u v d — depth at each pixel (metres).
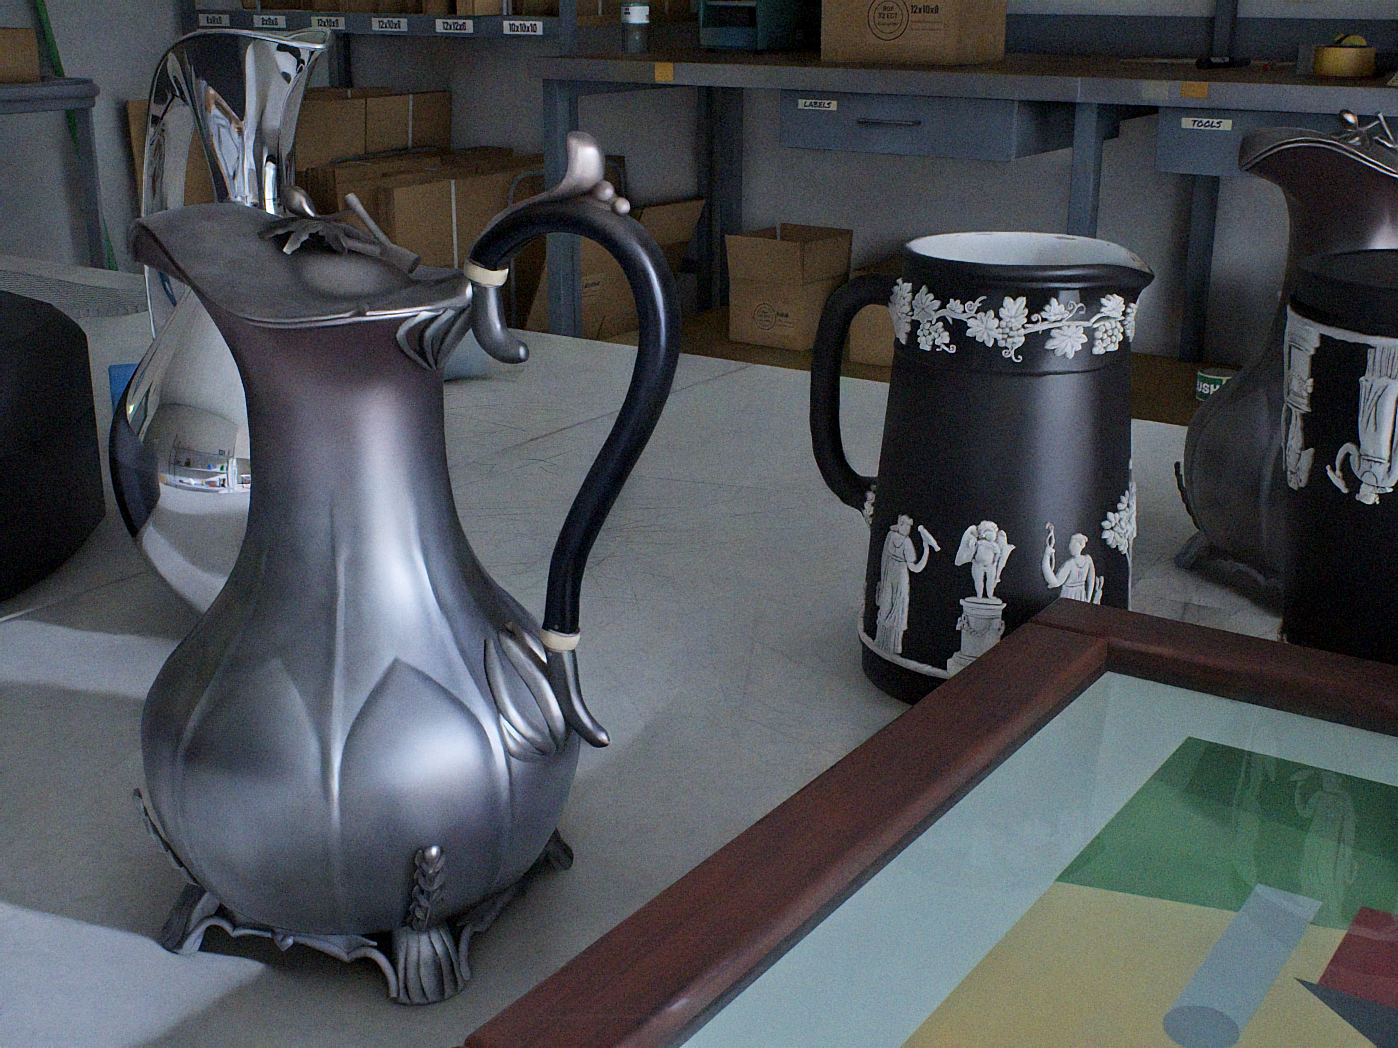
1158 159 3.111
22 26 4.417
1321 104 2.898
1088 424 0.689
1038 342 0.675
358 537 0.508
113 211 4.746
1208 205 3.826
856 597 0.858
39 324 0.882
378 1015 0.513
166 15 4.780
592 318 4.521
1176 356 4.033
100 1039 0.501
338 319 0.474
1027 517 0.691
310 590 0.508
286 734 0.494
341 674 0.502
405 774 0.495
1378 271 0.661
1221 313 3.947
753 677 0.760
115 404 1.127
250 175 0.735
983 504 0.692
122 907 0.572
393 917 0.517
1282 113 2.970
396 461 0.509
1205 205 3.829
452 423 1.187
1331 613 0.672
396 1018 0.512
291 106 0.727
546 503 1.009
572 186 0.475
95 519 0.923
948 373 0.689
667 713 0.723
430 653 0.512
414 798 0.497
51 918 0.565
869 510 0.759
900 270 3.881
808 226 4.214
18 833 0.621
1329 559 0.667
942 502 0.700
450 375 1.306
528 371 1.343
